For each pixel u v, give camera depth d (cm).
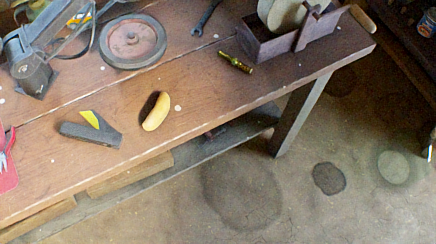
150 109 91.7
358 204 171.0
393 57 196.0
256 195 170.4
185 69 97.6
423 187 176.7
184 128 90.0
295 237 162.6
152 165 142.0
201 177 172.8
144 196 166.9
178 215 164.1
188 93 94.4
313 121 189.8
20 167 82.7
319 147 183.4
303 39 98.1
